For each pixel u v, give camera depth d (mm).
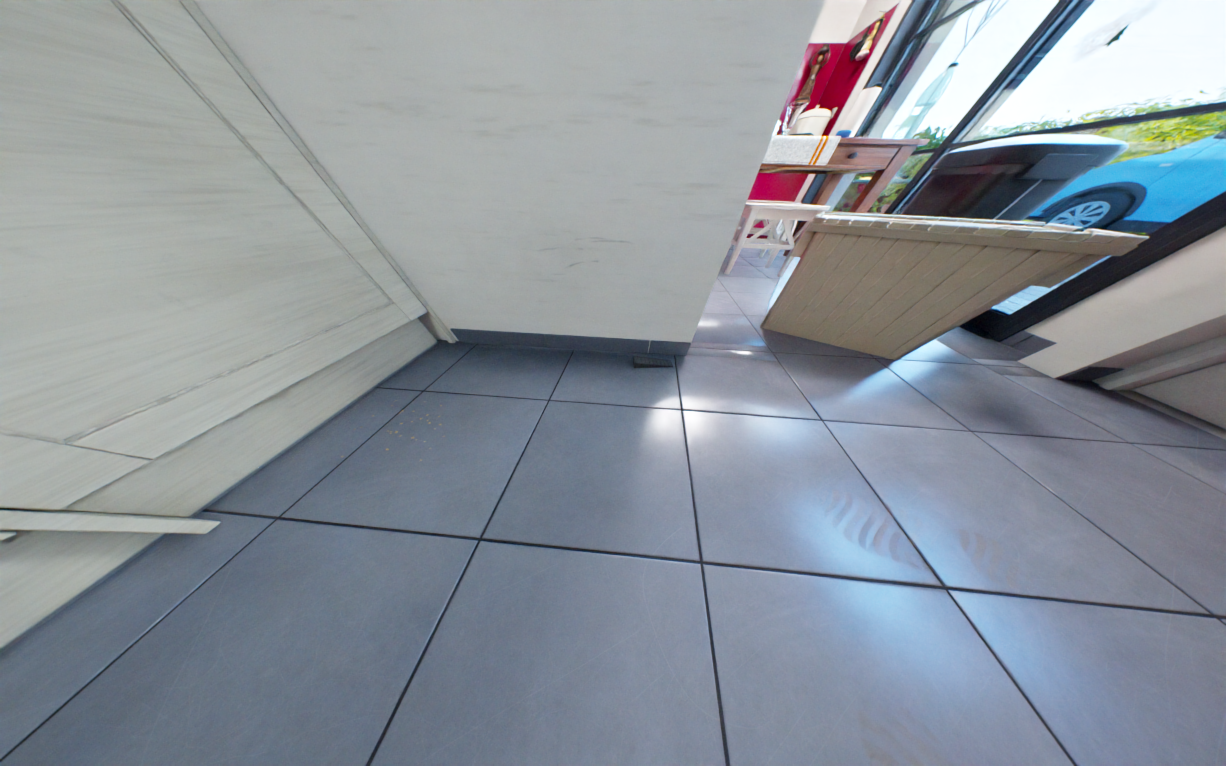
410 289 621
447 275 595
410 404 568
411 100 353
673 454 476
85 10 245
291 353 416
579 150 383
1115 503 418
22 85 224
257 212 367
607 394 611
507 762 218
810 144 1143
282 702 240
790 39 285
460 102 351
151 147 285
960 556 351
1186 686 261
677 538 361
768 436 517
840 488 429
